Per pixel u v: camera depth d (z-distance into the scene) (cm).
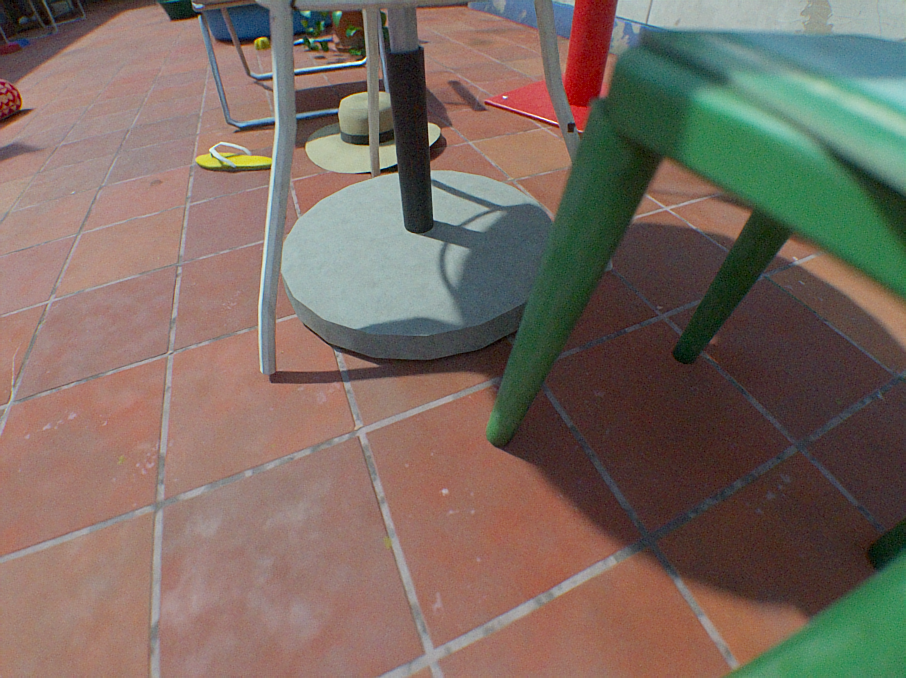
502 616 37.1
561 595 38.1
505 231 68.0
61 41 311.9
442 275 60.4
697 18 139.6
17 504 44.2
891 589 13.6
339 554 41.1
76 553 40.7
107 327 64.9
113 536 42.1
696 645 34.6
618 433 49.8
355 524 43.1
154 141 123.0
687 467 46.4
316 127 123.5
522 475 46.5
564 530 42.2
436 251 64.6
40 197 100.7
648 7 156.4
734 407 51.7
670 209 85.6
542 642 35.4
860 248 12.0
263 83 162.4
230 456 48.8
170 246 80.9
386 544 41.6
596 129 21.4
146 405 54.1
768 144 13.7
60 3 566.9
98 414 53.1
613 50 179.8
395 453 48.8
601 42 114.3
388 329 54.8
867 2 94.1
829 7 102.4
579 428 50.4
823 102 13.1
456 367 57.6
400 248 65.4
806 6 107.5
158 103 152.6
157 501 45.0
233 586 38.9
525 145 109.4
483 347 60.0
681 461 47.0
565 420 51.4
